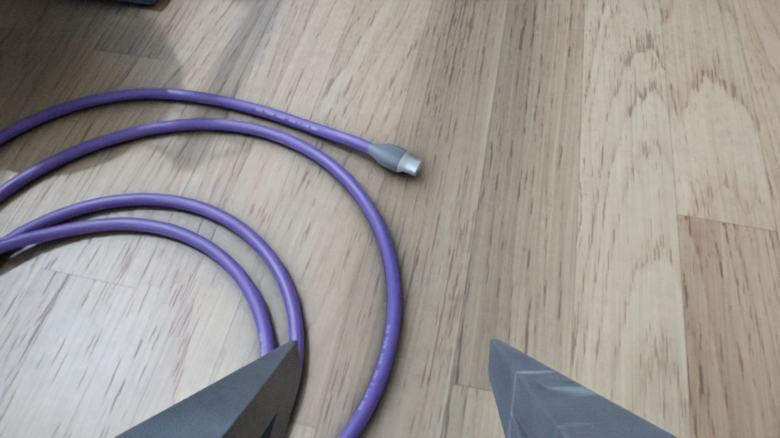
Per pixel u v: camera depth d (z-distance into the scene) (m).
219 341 0.212
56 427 0.195
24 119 0.265
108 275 0.227
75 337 0.213
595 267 0.229
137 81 0.286
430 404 0.200
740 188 0.251
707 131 0.269
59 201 0.246
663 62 0.294
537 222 0.241
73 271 0.228
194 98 0.274
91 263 0.230
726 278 0.227
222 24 0.310
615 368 0.207
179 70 0.290
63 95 0.281
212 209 0.238
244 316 0.218
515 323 0.216
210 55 0.296
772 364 0.207
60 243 0.235
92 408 0.199
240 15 0.314
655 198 0.248
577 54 0.297
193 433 0.087
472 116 0.273
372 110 0.275
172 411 0.094
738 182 0.253
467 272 0.228
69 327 0.215
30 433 0.194
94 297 0.222
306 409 0.199
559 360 0.209
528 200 0.247
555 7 0.318
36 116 0.266
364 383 0.204
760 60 0.296
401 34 0.305
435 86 0.284
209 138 0.266
